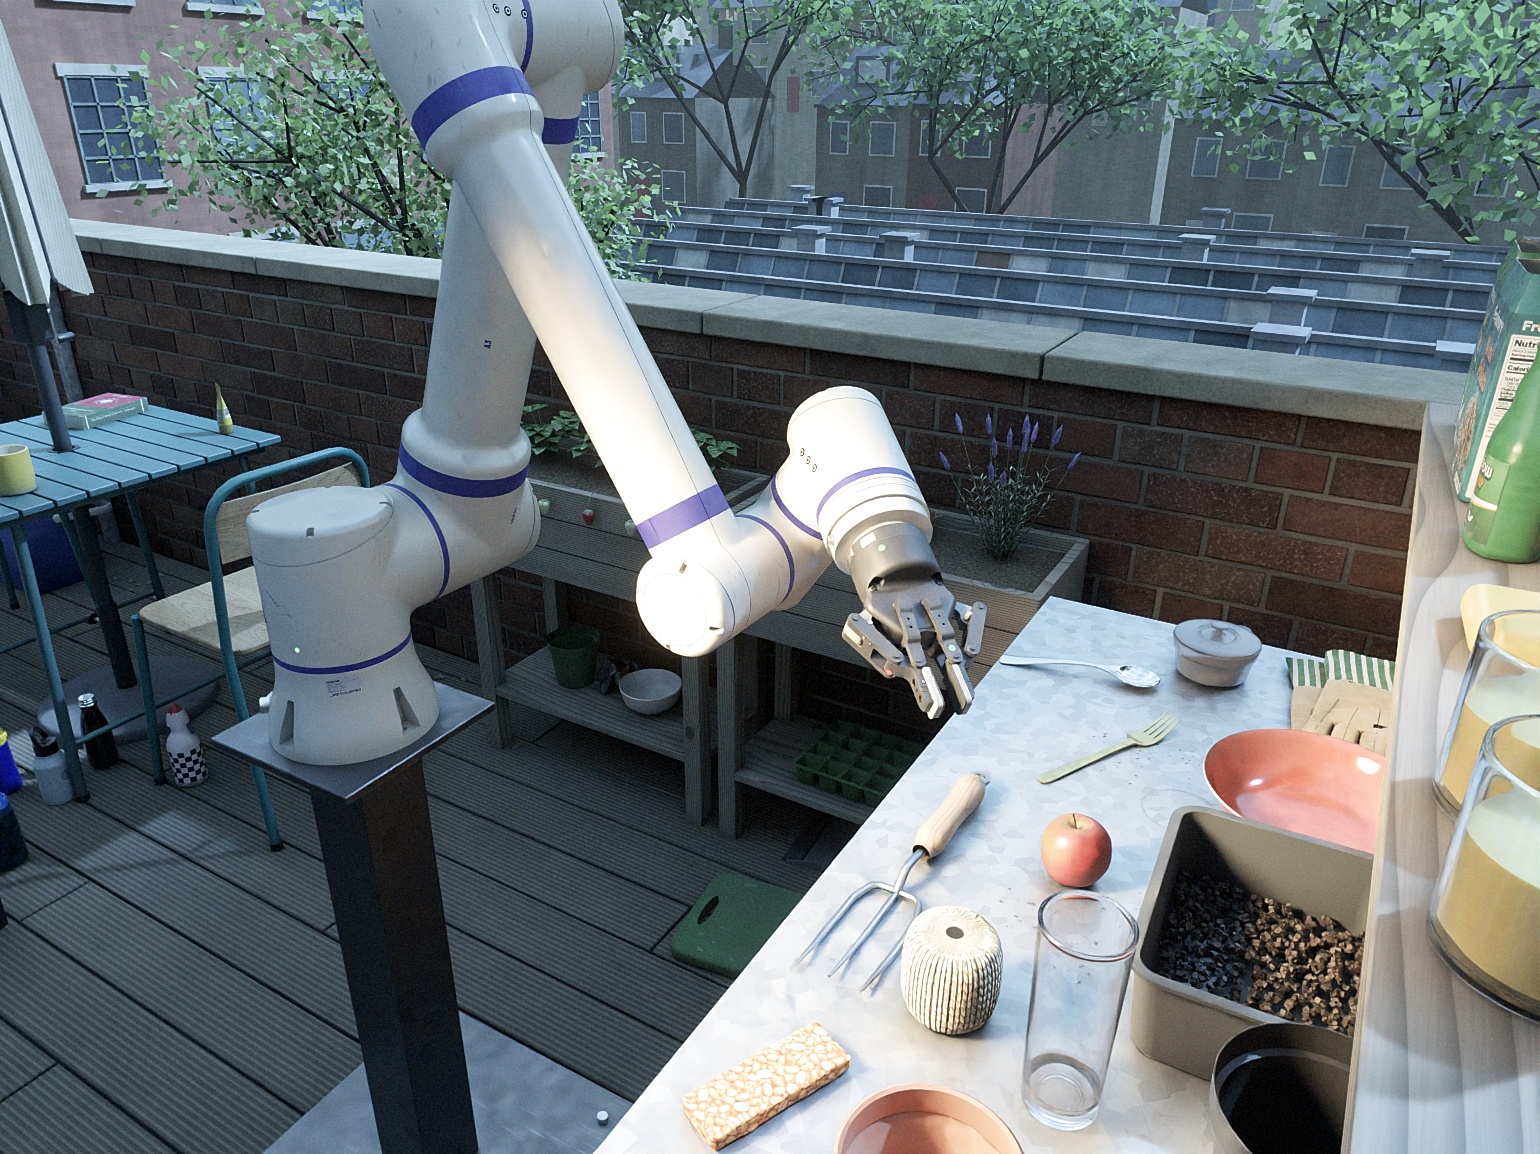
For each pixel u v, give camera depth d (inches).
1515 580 30.00
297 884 88.88
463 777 102.87
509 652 120.07
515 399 50.32
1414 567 30.77
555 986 79.03
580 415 38.81
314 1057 73.04
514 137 37.21
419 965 57.92
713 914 84.47
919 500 38.10
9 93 90.22
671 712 100.67
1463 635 26.91
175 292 128.24
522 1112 68.70
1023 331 83.81
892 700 95.48
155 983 78.93
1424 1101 14.41
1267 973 34.11
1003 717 48.27
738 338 89.29
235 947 82.32
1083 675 51.82
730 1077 29.81
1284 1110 27.10
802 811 98.48
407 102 37.19
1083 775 44.21
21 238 92.33
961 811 40.47
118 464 99.11
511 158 37.08
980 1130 25.31
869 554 36.81
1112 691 50.46
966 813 40.73
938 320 87.56
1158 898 33.02
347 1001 77.55
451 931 84.09
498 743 107.08
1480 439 34.86
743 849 93.49
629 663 104.95
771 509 41.45
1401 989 16.21
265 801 91.14
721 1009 32.79
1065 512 80.93
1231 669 49.89
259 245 125.32
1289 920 36.17
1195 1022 29.71
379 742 49.75
